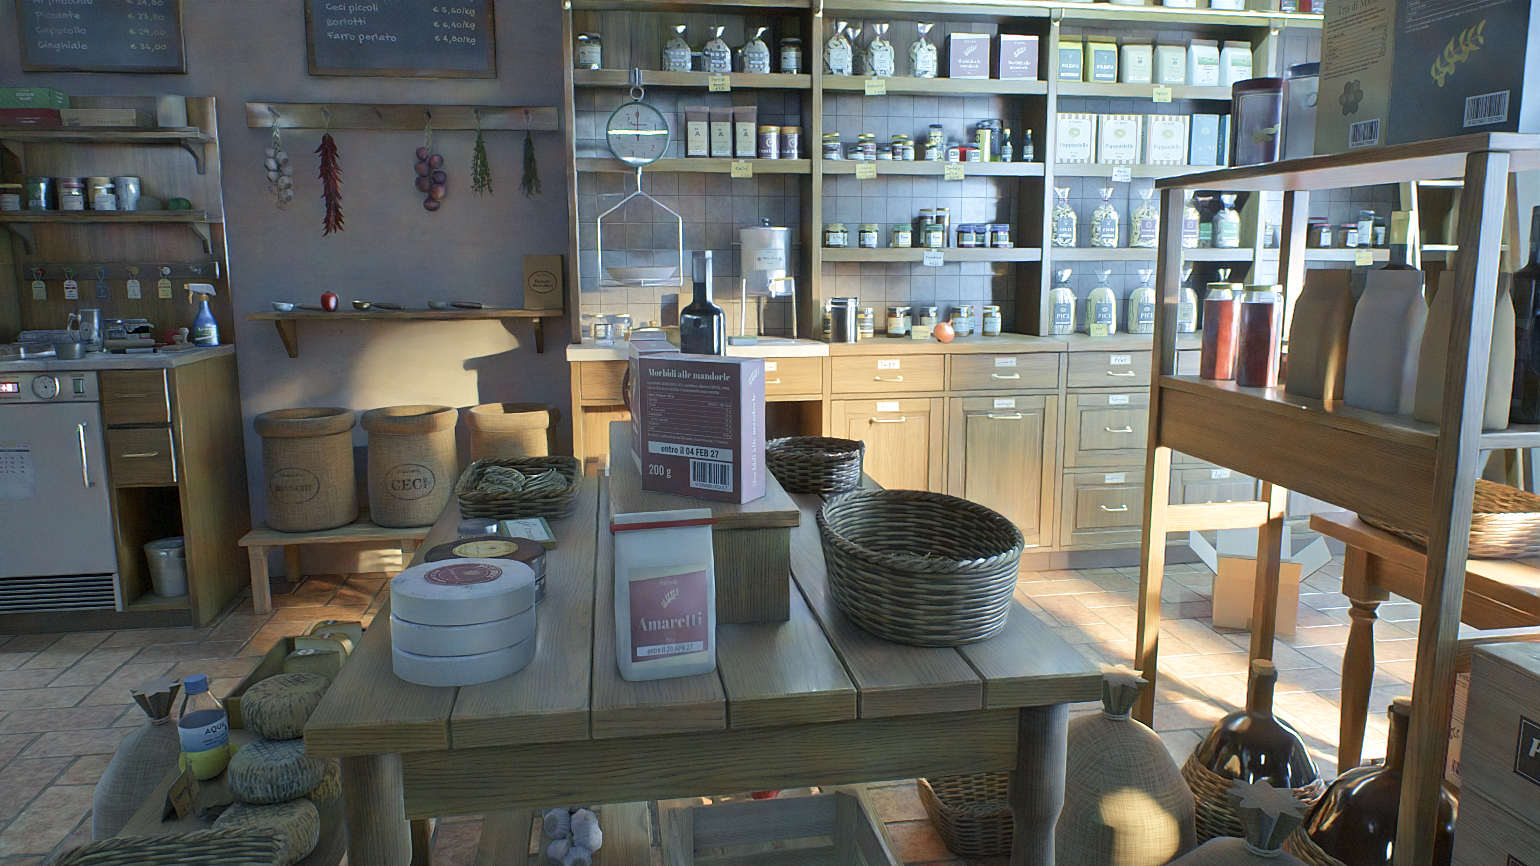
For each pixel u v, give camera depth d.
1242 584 3.393
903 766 1.117
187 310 3.780
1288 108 1.770
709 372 1.237
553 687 1.057
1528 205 3.984
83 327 3.443
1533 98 1.275
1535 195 3.952
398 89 3.796
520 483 1.914
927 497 1.452
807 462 1.890
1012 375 3.856
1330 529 2.110
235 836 1.272
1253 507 2.127
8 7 3.550
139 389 3.278
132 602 3.427
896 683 1.066
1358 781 1.640
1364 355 1.576
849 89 3.793
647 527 1.073
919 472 3.862
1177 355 3.954
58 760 2.528
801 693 1.044
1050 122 3.918
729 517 1.197
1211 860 1.412
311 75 3.724
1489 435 1.362
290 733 1.436
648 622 1.064
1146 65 4.006
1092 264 4.317
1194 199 4.343
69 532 3.327
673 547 1.074
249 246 3.800
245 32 3.683
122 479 3.312
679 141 3.972
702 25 3.917
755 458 1.258
